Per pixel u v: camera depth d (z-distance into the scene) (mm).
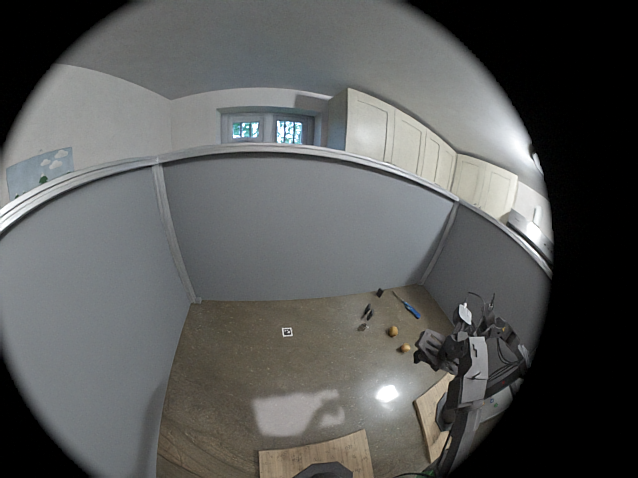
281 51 338
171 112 787
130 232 354
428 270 801
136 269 381
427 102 327
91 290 203
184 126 876
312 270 733
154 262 482
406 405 279
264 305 803
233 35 213
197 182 493
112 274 279
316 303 812
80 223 175
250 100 820
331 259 704
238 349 592
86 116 182
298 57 376
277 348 602
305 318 733
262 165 480
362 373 466
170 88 545
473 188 549
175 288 630
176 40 160
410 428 181
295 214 581
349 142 751
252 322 713
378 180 505
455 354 99
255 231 611
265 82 679
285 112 993
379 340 583
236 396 420
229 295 798
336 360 537
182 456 174
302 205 563
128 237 346
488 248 299
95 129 263
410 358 457
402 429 196
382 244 674
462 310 152
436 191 506
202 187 505
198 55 305
